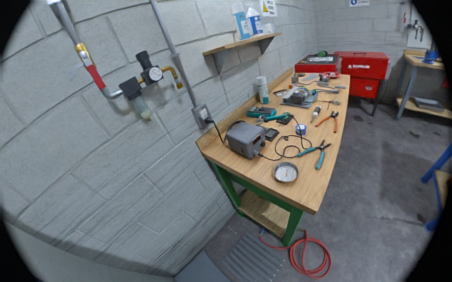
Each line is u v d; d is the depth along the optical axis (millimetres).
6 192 192
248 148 546
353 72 1466
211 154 701
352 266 582
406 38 948
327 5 1470
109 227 483
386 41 1181
